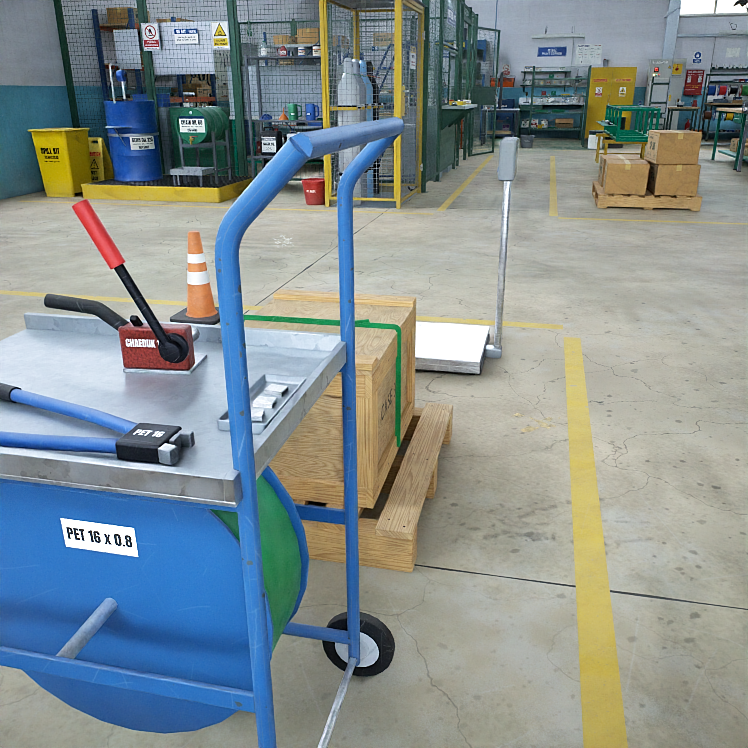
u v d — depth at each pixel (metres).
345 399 1.211
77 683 1.180
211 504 0.776
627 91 17.189
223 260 0.687
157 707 1.158
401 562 1.793
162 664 1.119
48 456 0.807
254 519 0.800
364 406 1.751
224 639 1.069
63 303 1.103
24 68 8.365
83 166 8.400
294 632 1.429
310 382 1.010
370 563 1.816
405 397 2.320
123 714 1.183
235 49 8.445
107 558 1.062
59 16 8.771
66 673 0.970
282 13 16.064
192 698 0.933
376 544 1.790
